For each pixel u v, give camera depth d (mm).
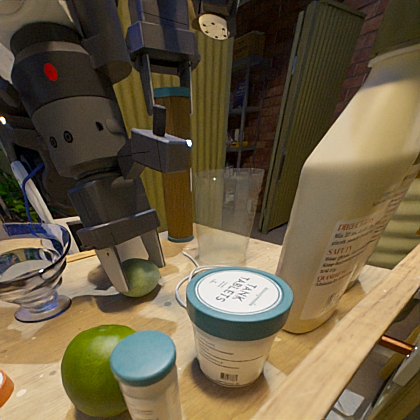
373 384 1173
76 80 205
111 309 318
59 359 245
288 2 2882
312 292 225
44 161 568
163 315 302
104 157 228
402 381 469
